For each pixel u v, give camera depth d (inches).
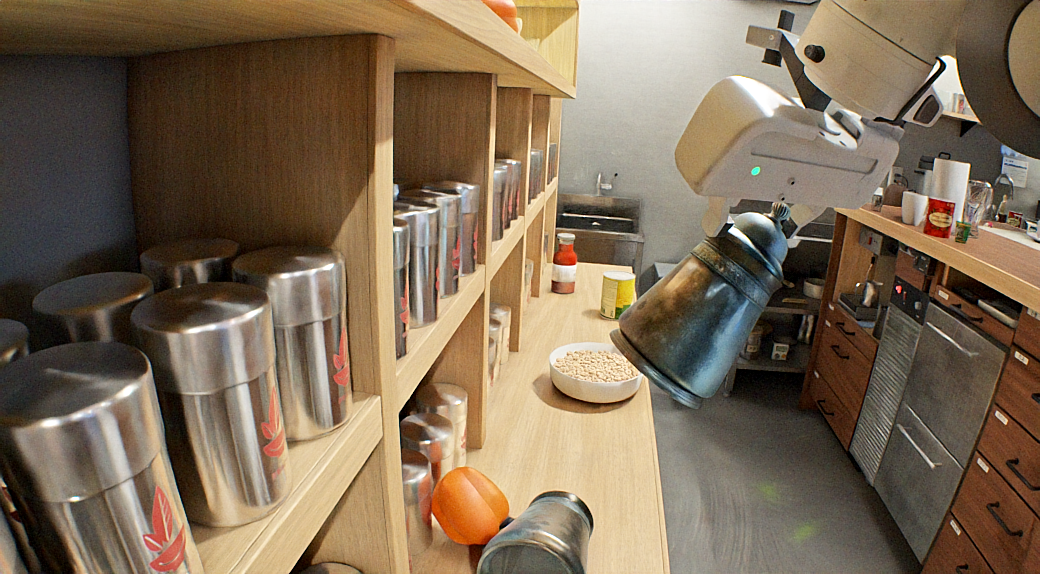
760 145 13.63
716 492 71.04
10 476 5.19
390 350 15.35
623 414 35.70
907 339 60.82
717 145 13.32
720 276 16.52
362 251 13.86
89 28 8.26
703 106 13.79
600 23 104.71
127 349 7.16
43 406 5.37
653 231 114.85
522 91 38.83
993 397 42.56
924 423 54.37
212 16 8.85
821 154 14.56
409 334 17.60
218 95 13.25
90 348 7.01
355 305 14.31
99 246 13.41
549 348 45.51
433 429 25.49
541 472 29.41
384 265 14.41
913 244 58.25
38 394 5.58
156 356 8.20
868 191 16.47
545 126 52.76
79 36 8.88
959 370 48.61
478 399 30.35
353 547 16.84
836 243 84.61
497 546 19.13
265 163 13.58
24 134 10.33
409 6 9.02
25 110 10.22
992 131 8.61
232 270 11.68
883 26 10.90
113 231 13.91
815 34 12.50
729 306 16.39
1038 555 31.55
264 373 9.50
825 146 13.67
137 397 6.31
